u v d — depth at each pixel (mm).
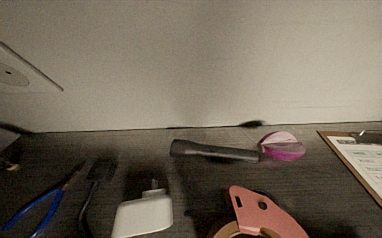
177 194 206
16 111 240
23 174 237
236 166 239
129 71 170
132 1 108
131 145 280
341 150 255
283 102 241
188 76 180
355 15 122
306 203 193
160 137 295
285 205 192
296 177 222
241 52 151
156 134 302
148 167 241
